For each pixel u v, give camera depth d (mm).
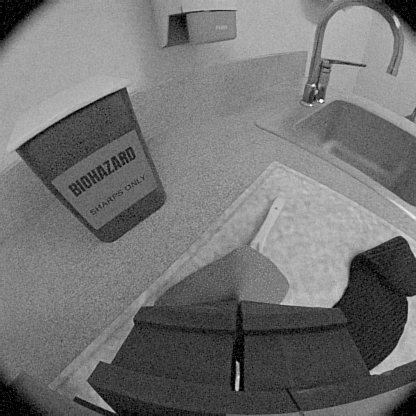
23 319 163
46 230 247
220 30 247
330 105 453
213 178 281
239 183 271
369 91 1221
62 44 177
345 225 211
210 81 371
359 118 458
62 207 274
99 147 146
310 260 191
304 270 185
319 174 272
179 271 196
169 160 316
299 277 181
